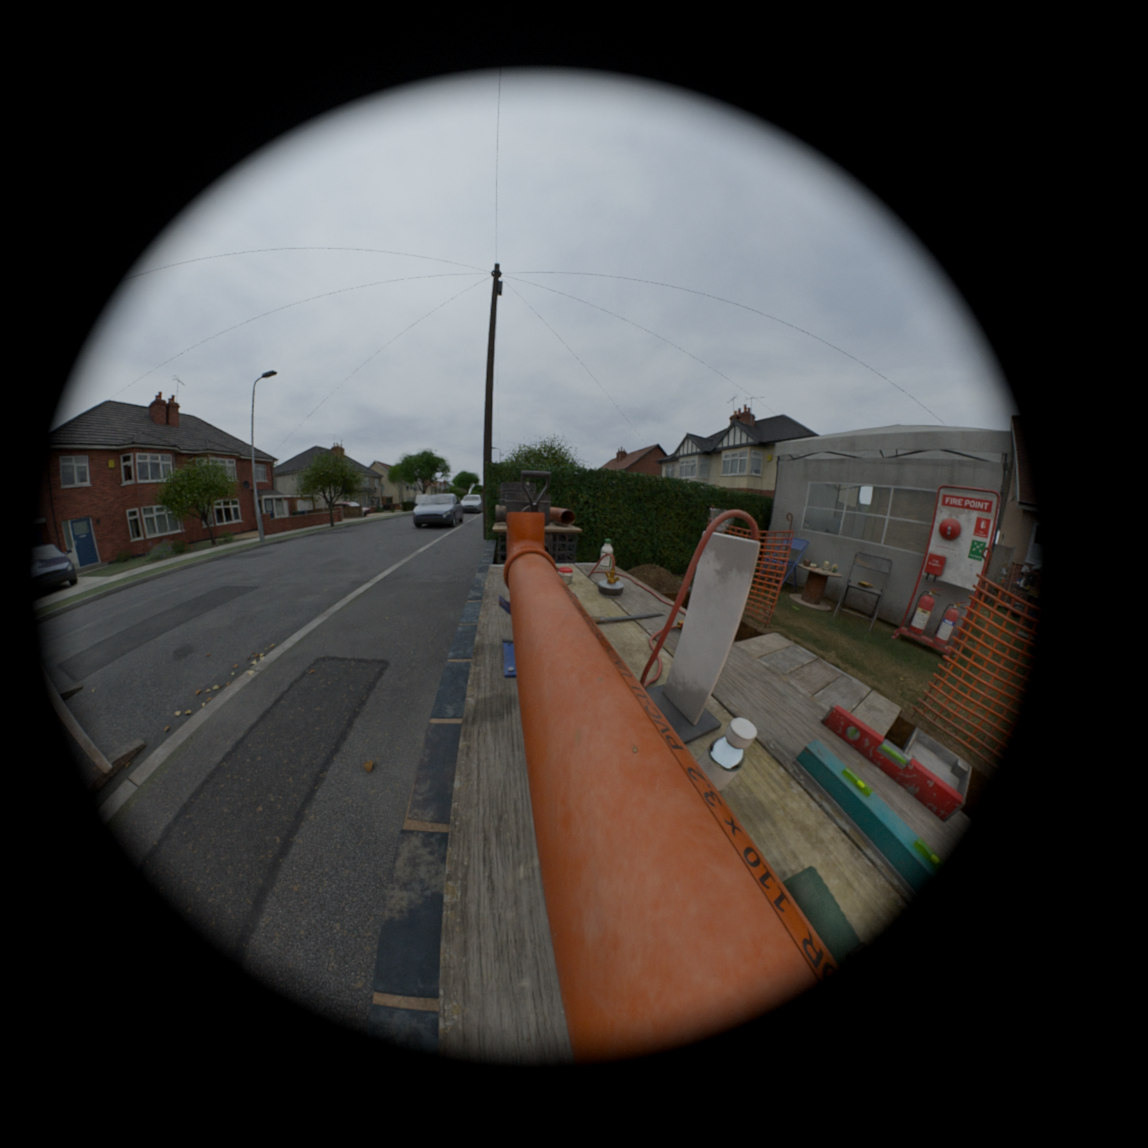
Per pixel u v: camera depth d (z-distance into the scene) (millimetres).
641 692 151
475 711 345
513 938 81
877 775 118
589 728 120
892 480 1268
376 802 559
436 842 222
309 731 752
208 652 980
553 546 1609
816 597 2070
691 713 296
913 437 917
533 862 148
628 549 3112
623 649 521
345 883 291
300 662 1172
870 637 1273
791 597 2359
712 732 283
